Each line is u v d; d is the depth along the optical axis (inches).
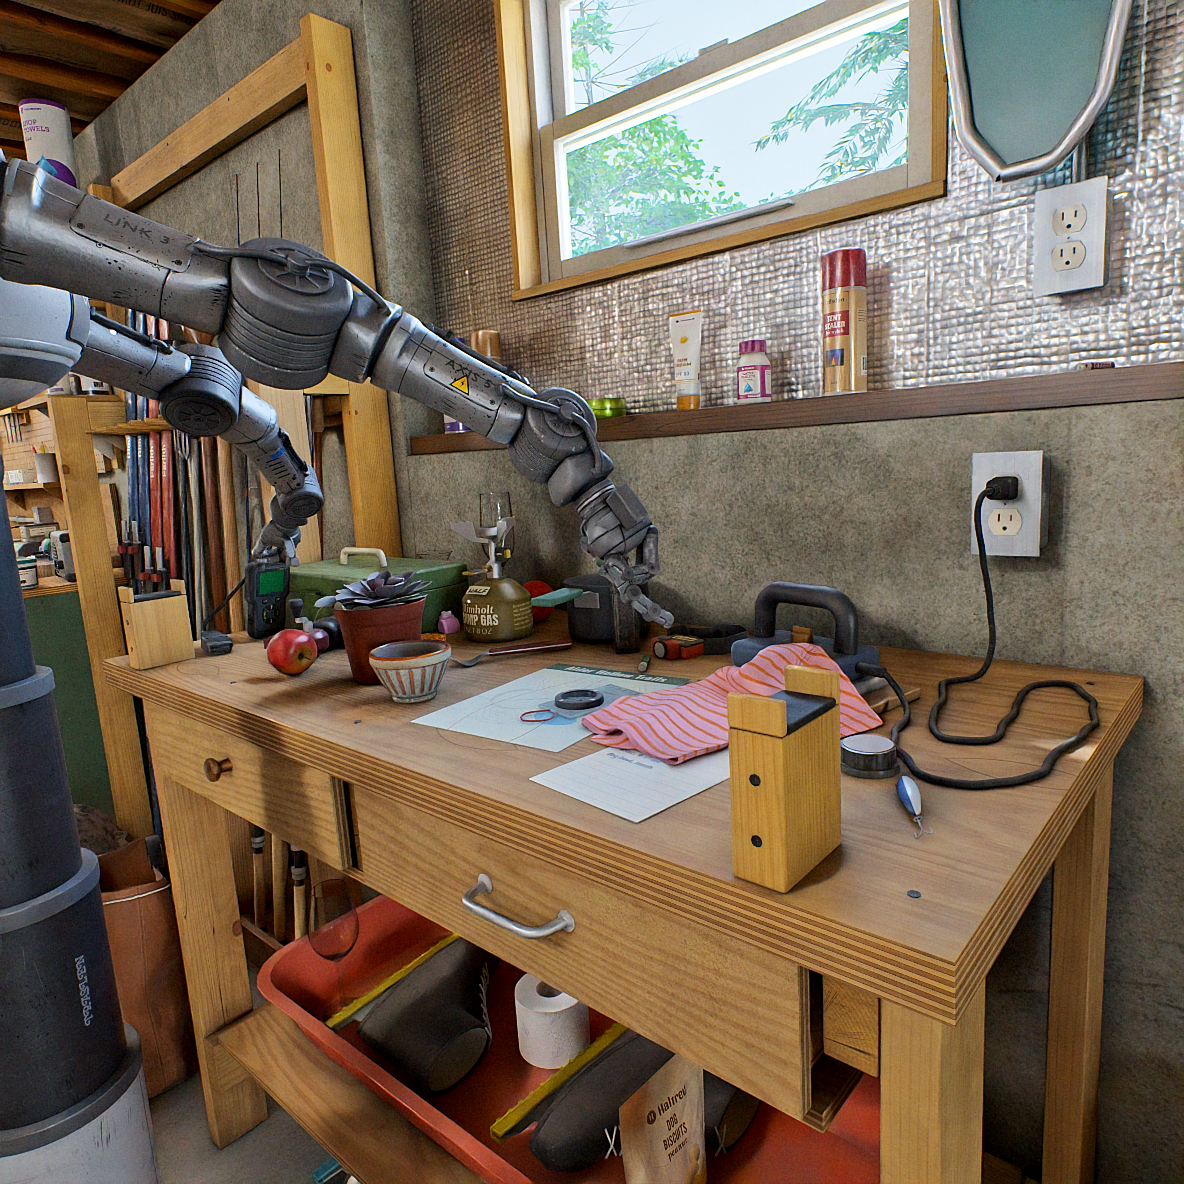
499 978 56.38
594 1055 45.89
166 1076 59.79
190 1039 62.26
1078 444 34.83
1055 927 34.10
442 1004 49.33
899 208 42.29
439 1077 47.15
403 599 39.66
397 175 64.20
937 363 42.26
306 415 66.89
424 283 66.77
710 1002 22.43
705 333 51.18
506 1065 48.25
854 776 25.90
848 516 42.20
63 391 94.90
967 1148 21.12
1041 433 35.69
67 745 96.90
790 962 20.42
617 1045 44.98
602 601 45.42
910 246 42.21
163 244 21.67
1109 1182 38.92
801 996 20.58
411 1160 42.61
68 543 96.79
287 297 21.99
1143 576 34.04
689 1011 23.01
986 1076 42.14
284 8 67.64
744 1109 43.40
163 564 88.06
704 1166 37.76
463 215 63.77
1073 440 34.93
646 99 53.67
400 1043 47.35
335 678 42.07
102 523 93.77
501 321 63.01
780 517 44.81
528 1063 48.30
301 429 61.17
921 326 42.49
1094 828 32.52
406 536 68.27
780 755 18.86
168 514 87.29
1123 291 36.53
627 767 27.79
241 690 40.84
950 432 38.20
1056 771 25.42
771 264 47.48
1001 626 38.09
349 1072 48.16
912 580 40.52
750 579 46.72
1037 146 34.94
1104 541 34.77
